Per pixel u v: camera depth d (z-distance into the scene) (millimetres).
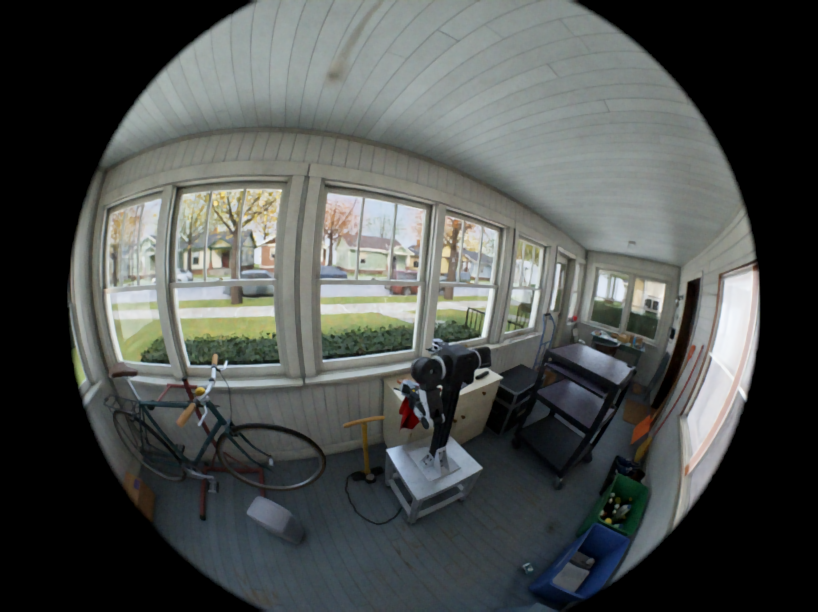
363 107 696
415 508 766
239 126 593
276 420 1120
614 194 959
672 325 1717
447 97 603
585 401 1237
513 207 1829
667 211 674
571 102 394
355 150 1025
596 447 1291
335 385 1310
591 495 768
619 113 286
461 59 359
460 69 415
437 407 759
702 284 661
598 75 176
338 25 176
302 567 344
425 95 604
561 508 773
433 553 614
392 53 350
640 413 1512
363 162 1072
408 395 958
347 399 1377
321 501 913
